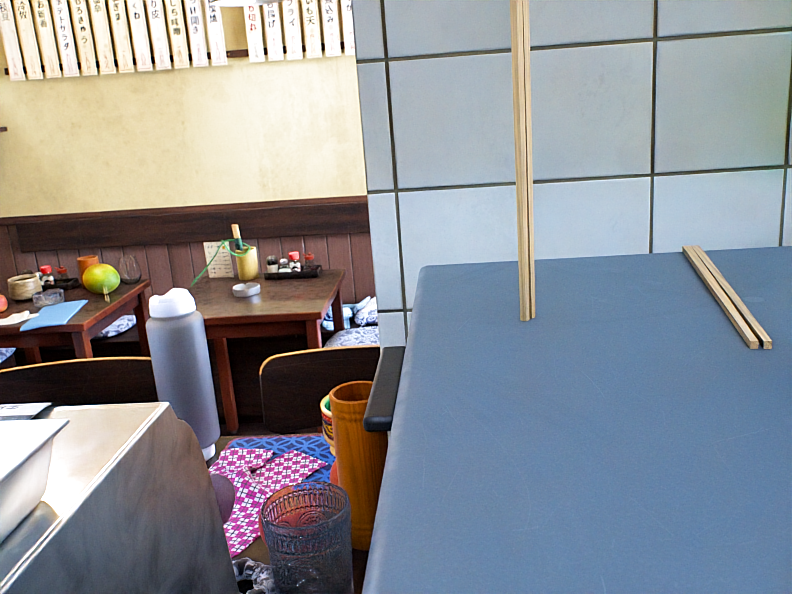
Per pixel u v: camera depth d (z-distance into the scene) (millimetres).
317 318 2551
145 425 477
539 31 580
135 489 454
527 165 412
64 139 3442
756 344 366
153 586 472
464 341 408
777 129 589
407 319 653
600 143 601
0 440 378
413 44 589
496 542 231
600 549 224
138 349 3297
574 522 238
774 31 571
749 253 544
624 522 236
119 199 3505
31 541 357
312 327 2587
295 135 3371
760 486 251
